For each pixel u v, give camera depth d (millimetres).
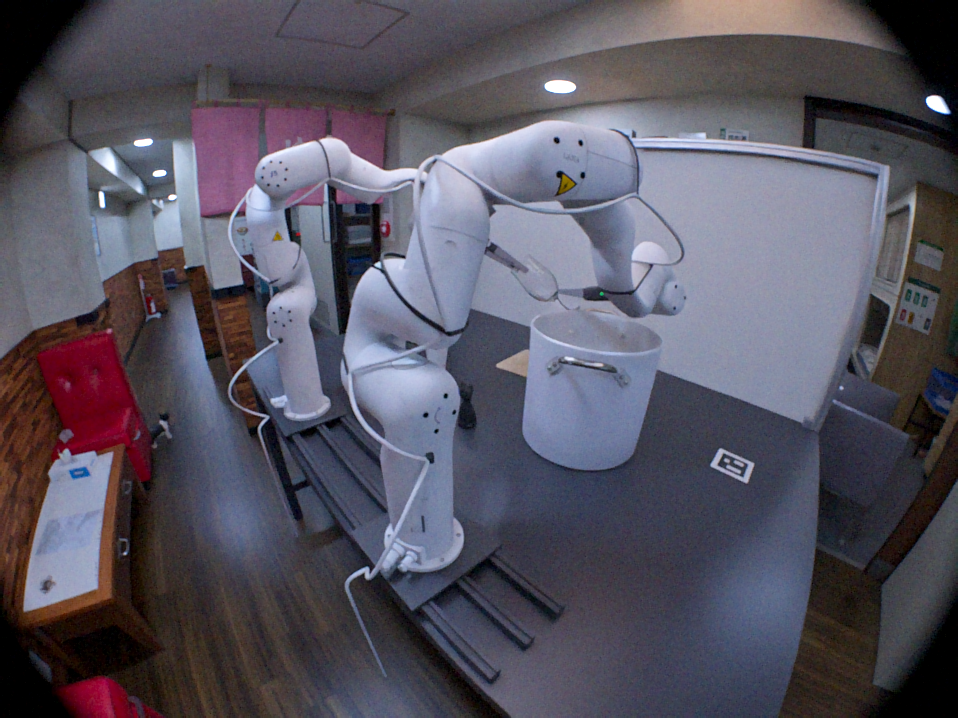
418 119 2072
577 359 590
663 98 1367
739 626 377
